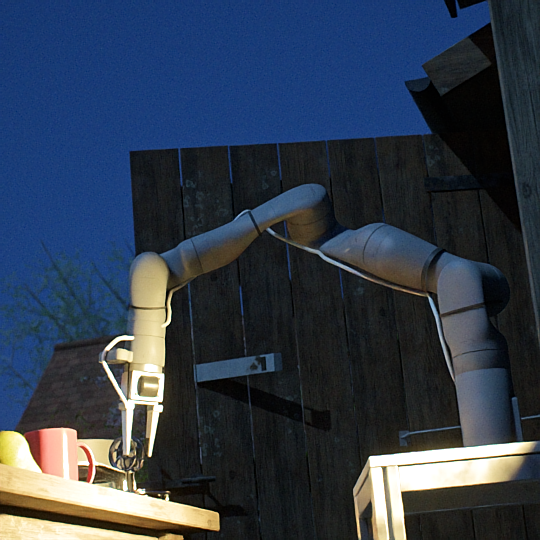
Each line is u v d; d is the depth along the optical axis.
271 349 3.930
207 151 4.102
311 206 2.620
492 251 4.079
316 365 3.926
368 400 3.907
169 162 4.081
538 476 2.080
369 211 4.086
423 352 3.965
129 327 2.595
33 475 1.902
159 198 4.043
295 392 3.897
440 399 3.926
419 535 3.800
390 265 2.472
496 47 1.861
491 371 2.282
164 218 4.025
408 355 3.958
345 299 3.995
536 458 2.088
